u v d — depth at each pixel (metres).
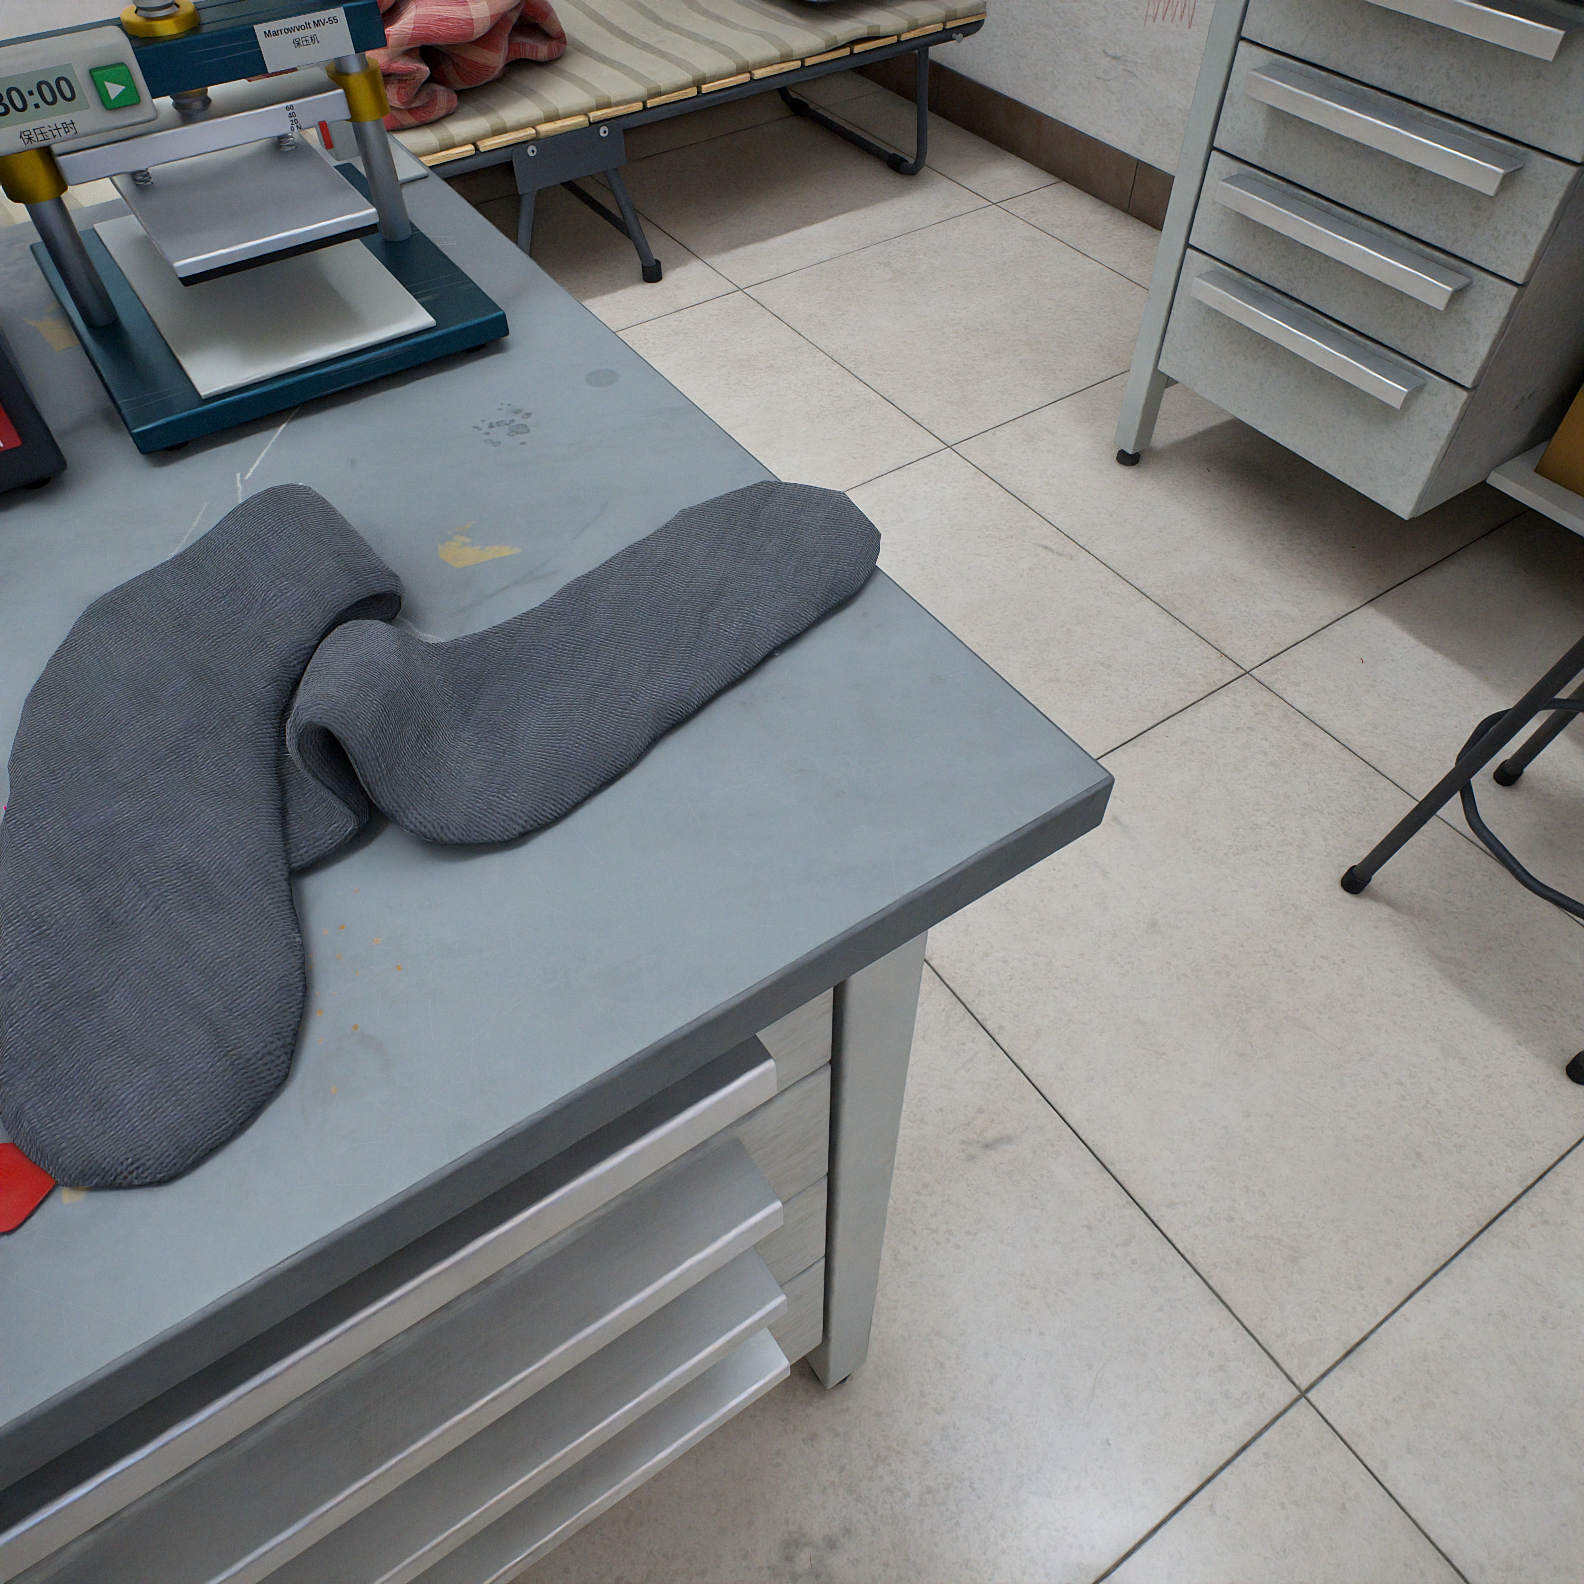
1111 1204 1.055
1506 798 1.350
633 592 0.401
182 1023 0.297
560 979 0.315
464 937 0.324
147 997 0.301
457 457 0.469
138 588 0.393
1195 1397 0.953
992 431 1.833
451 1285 0.344
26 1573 0.384
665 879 0.335
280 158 0.492
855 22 2.096
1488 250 1.197
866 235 2.260
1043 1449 0.931
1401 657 1.500
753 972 0.315
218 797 0.335
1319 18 1.237
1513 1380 0.959
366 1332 0.332
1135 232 2.256
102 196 1.688
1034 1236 1.038
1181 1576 0.876
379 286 0.517
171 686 0.363
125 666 0.370
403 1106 0.292
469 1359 0.433
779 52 2.014
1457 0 1.091
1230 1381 0.961
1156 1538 0.891
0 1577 0.303
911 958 0.462
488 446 0.474
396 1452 0.414
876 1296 1.007
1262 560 1.626
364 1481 0.409
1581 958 1.213
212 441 0.478
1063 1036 1.163
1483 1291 1.004
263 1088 0.290
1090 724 1.432
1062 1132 1.099
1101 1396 0.955
